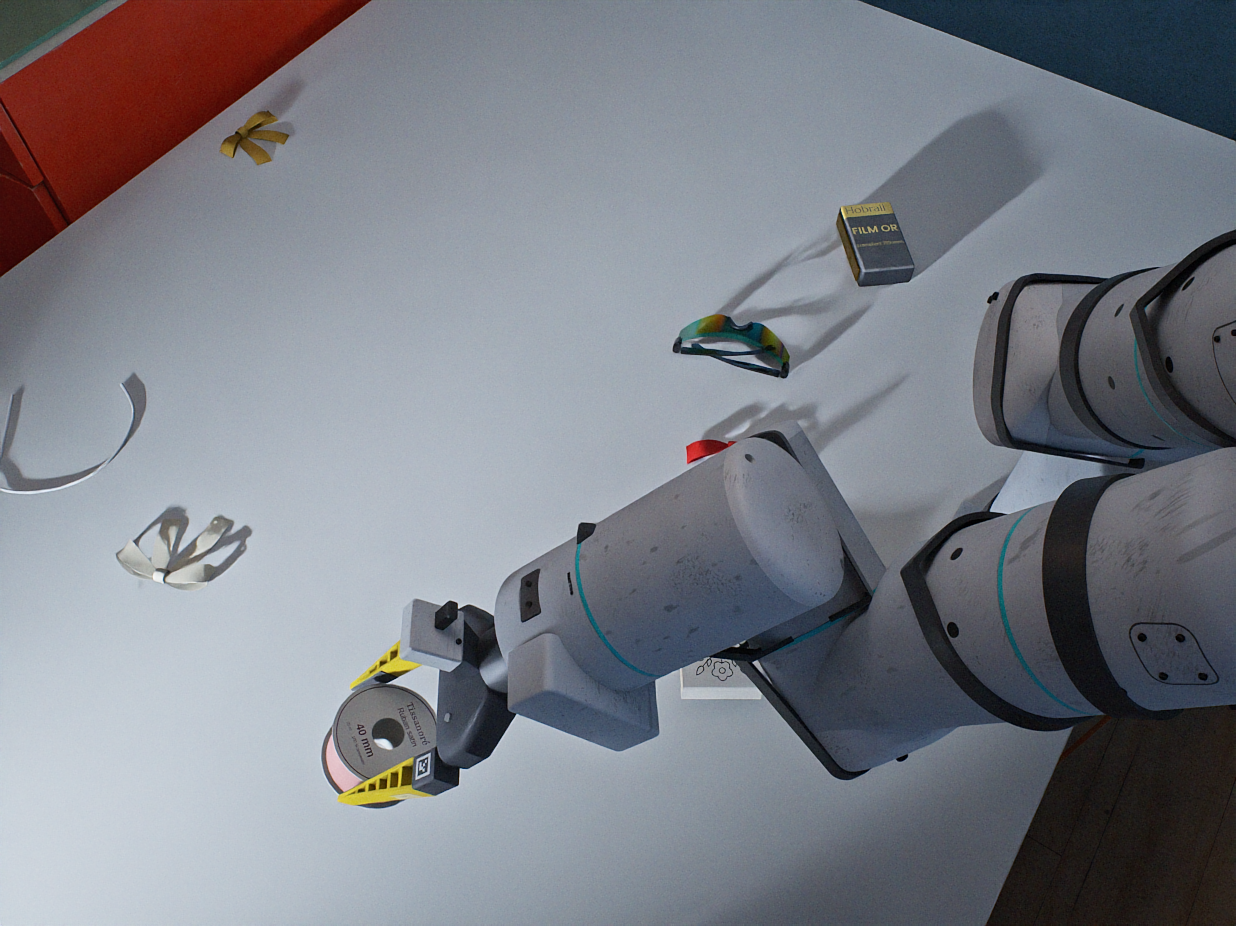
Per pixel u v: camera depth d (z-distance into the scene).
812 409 1.189
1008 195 1.379
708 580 0.543
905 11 2.206
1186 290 0.501
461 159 1.412
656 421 1.178
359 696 0.768
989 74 1.516
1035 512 0.502
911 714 0.574
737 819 0.941
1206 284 0.483
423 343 1.238
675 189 1.383
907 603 0.548
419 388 1.202
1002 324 0.718
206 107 1.539
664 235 1.337
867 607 0.627
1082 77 2.093
